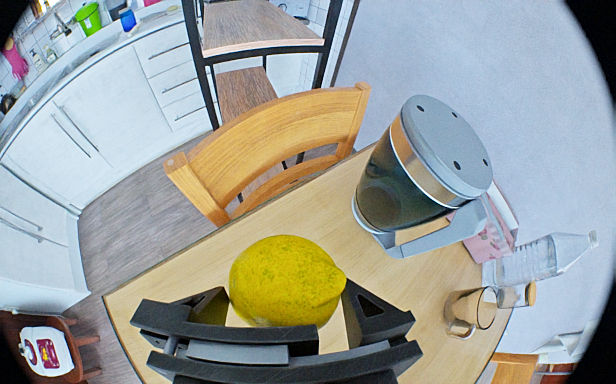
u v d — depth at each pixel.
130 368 0.521
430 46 0.490
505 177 0.460
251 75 0.832
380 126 0.955
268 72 1.111
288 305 0.085
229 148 0.280
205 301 0.087
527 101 0.272
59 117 0.389
